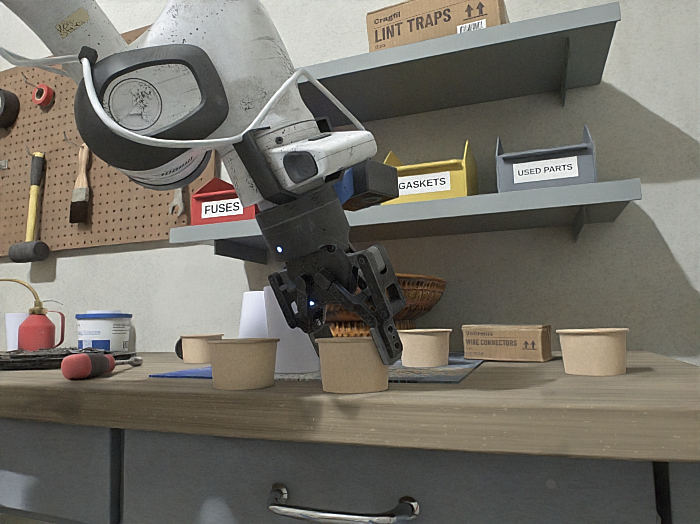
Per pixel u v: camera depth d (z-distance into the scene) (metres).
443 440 0.375
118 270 1.311
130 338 1.272
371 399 0.400
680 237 0.870
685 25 0.902
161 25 0.379
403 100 1.001
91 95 0.338
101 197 1.329
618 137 0.924
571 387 0.430
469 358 0.730
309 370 0.592
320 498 0.462
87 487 0.559
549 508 0.394
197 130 0.374
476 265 0.990
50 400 0.519
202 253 1.222
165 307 1.244
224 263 1.197
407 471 0.437
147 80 0.356
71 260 1.375
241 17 0.382
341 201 0.467
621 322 0.889
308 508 0.422
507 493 0.407
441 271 1.013
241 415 0.437
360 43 1.134
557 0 0.990
